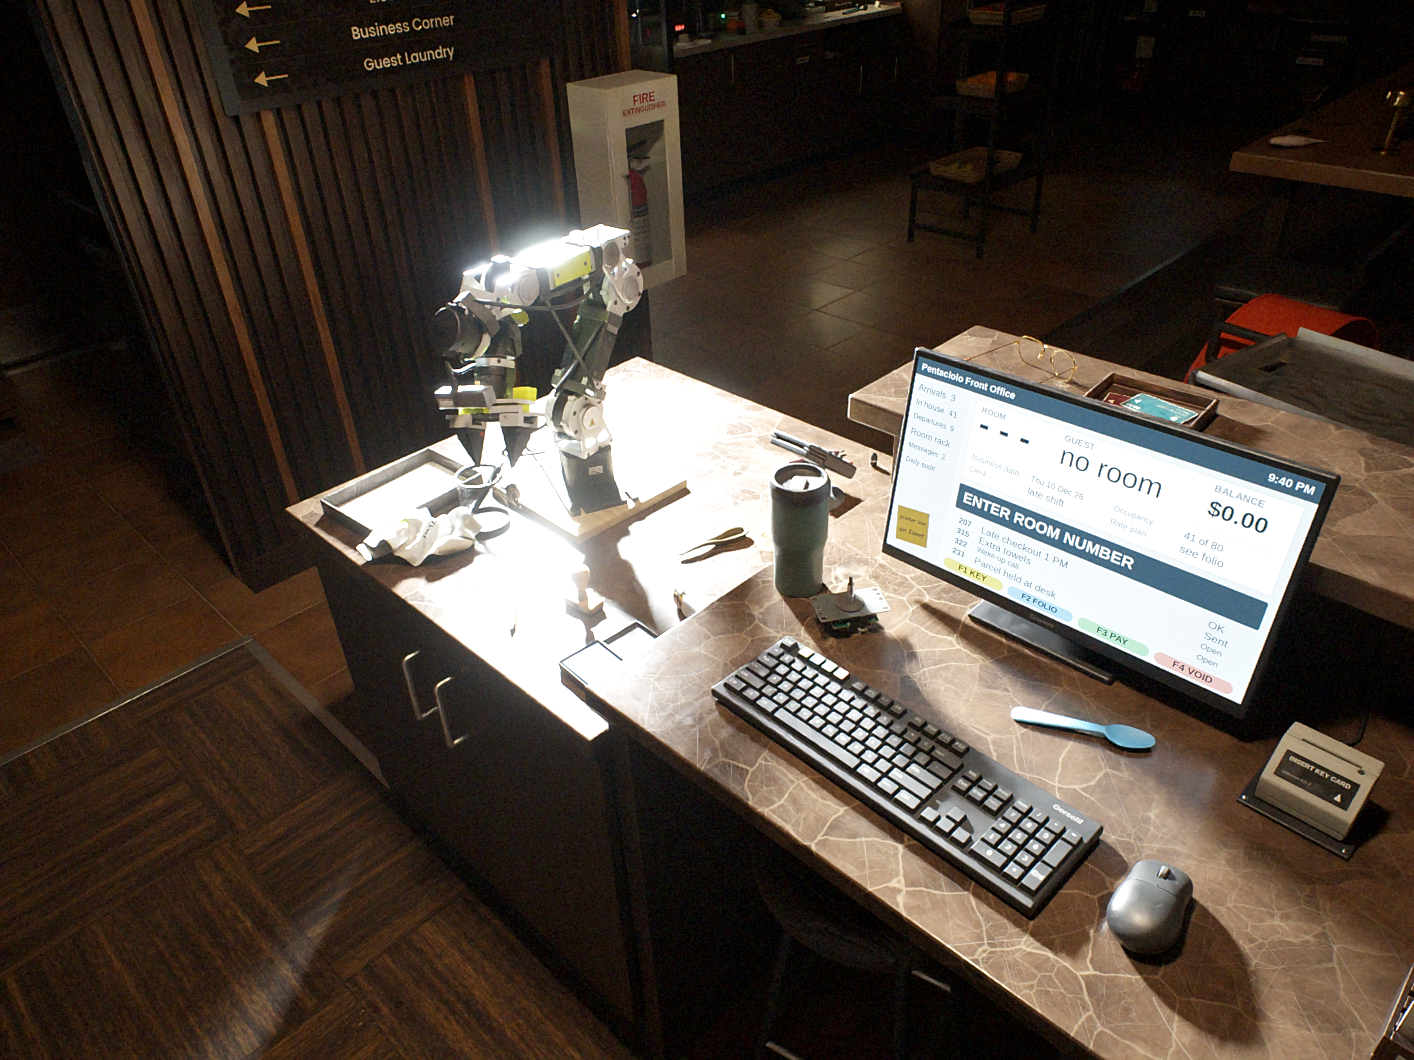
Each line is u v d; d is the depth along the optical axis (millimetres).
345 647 1944
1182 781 1084
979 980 914
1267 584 1046
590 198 3219
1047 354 1538
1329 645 1224
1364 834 1018
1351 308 4440
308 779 2332
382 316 2945
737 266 5185
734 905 1691
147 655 2729
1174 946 922
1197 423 1296
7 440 3821
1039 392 1164
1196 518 1078
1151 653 1159
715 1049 1767
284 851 2161
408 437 3128
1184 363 4030
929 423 1281
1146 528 1120
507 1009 1843
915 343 4289
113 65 2241
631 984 1620
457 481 1859
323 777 2335
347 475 3021
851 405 1449
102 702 2578
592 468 1760
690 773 1140
